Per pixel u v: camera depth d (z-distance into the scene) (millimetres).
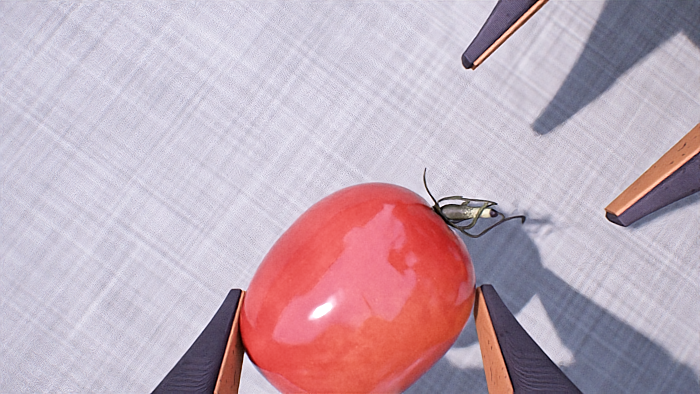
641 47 281
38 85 259
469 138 271
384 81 270
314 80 268
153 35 265
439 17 275
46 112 258
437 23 274
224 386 142
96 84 261
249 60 267
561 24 279
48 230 254
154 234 257
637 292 271
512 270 267
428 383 260
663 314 271
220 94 264
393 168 267
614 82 278
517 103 274
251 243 260
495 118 273
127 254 256
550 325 266
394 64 271
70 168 257
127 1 265
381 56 271
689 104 280
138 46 264
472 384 262
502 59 275
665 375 268
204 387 136
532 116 274
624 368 267
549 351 265
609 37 280
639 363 268
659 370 268
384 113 269
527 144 273
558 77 276
